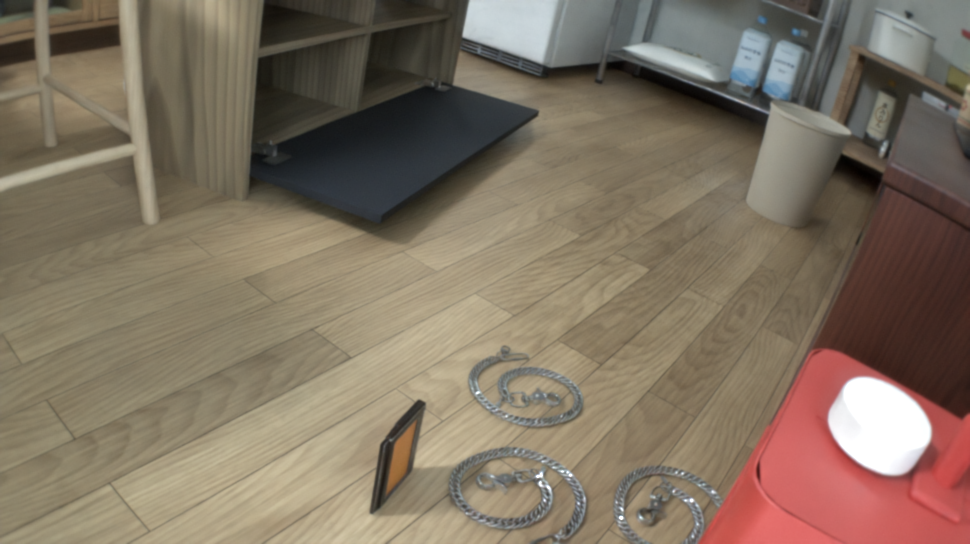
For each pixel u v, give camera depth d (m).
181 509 0.608
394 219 1.228
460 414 0.813
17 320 0.780
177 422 0.706
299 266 1.032
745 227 1.542
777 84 2.202
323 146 1.310
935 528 0.278
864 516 0.285
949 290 0.526
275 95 1.537
